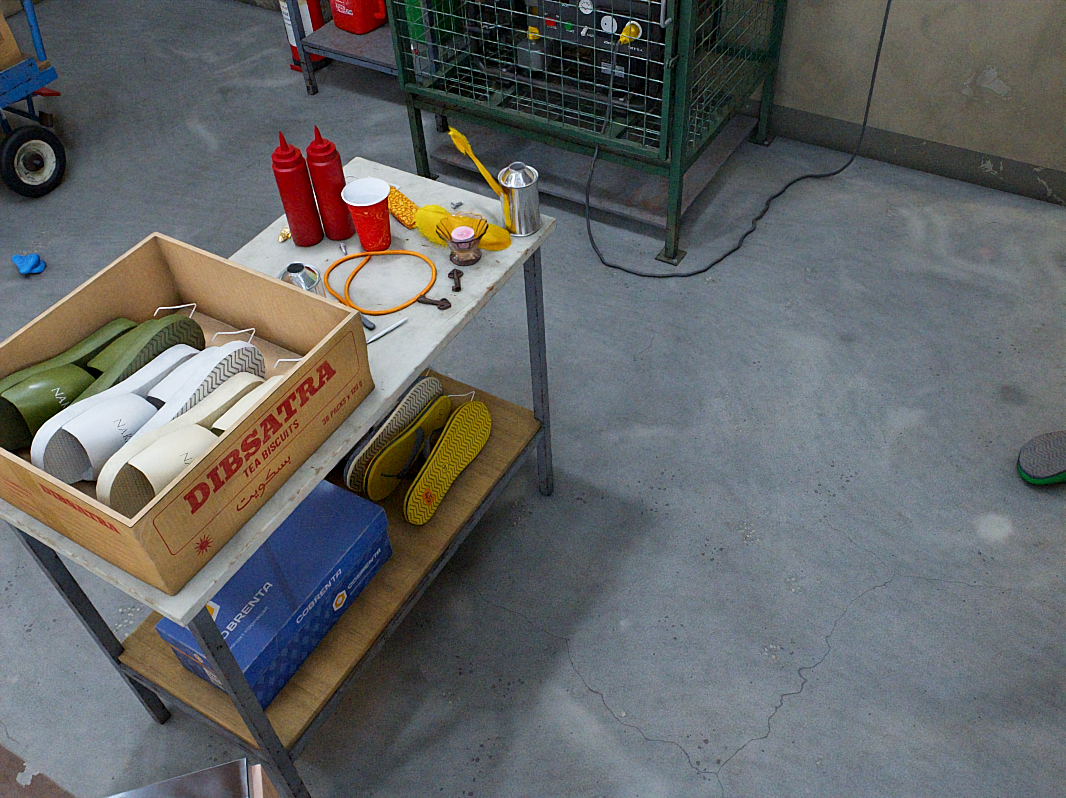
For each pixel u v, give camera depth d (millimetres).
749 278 2729
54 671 1973
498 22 3456
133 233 3024
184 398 1282
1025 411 2333
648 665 1918
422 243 1660
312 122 3443
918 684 1863
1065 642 1910
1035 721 1802
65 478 1273
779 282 2710
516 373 2509
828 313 2611
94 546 1209
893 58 2868
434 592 2059
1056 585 1999
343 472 1967
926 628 1945
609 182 2949
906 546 2082
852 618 1968
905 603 1987
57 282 2869
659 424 2361
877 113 3004
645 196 2889
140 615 2055
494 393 2462
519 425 2033
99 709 1910
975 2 2653
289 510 1287
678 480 2238
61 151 3186
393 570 1796
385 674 1932
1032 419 2315
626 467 2272
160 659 1691
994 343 2500
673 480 2239
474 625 1999
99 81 3733
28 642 2023
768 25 3002
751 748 1792
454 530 1853
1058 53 2628
